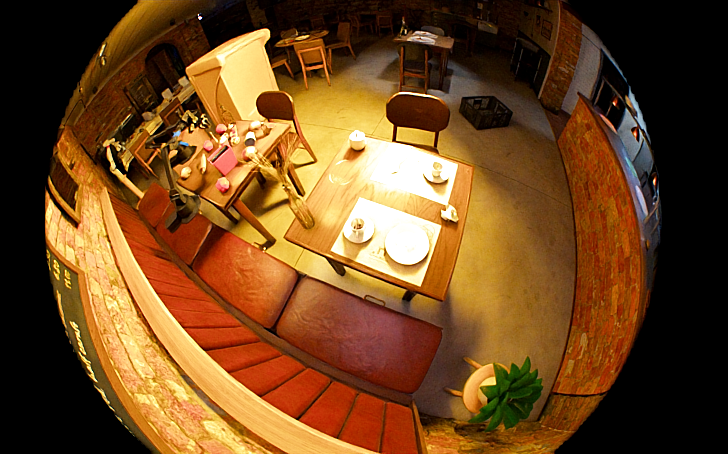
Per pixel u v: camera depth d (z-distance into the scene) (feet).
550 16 3.660
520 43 7.674
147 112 7.281
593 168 3.846
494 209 5.510
